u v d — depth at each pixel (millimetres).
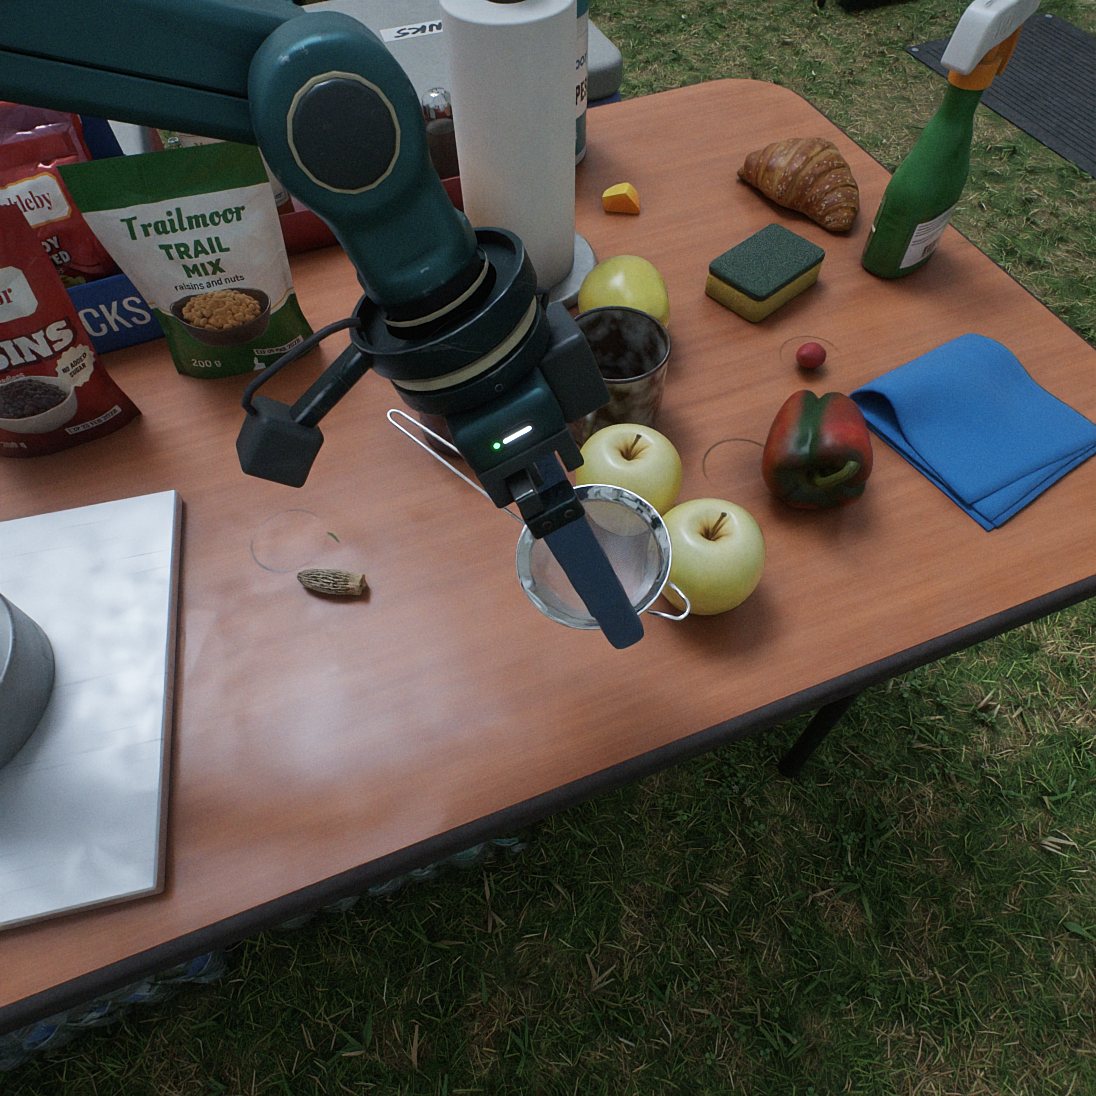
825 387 651
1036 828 1148
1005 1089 971
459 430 271
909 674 1291
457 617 538
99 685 502
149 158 537
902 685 1256
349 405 656
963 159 653
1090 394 638
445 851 461
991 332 683
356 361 273
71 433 627
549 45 546
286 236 754
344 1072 992
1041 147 2161
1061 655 1302
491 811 463
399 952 1081
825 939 1074
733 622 529
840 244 759
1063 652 1305
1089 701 1256
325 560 568
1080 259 1883
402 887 1129
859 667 508
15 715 468
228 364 669
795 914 1093
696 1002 1037
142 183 548
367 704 504
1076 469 594
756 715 493
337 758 484
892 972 1050
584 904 1109
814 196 760
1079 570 544
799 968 1056
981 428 605
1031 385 636
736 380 659
